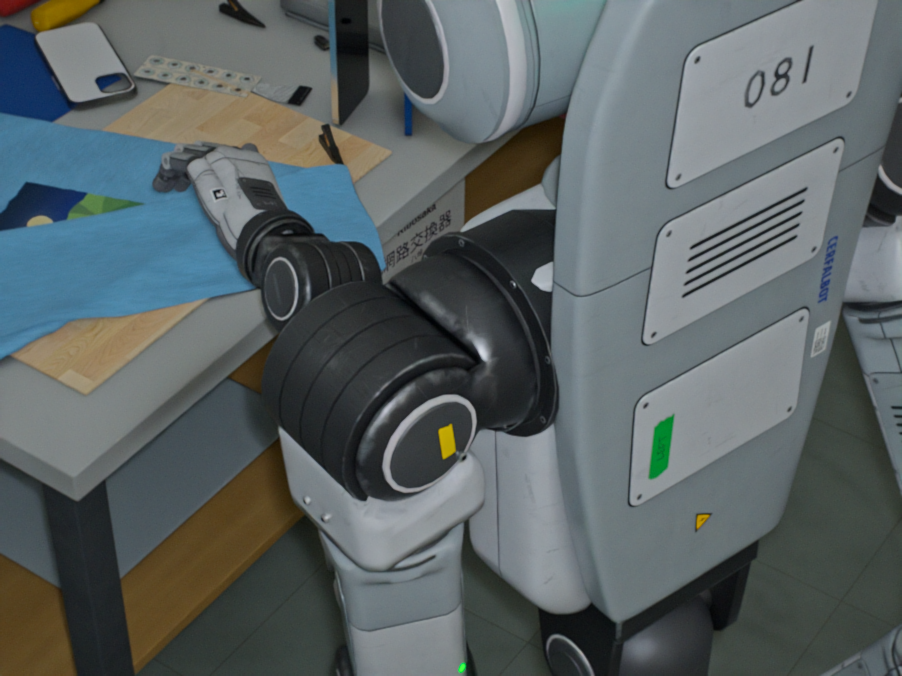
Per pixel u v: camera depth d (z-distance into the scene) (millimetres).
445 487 1095
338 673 1327
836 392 2840
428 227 2623
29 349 1673
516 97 1024
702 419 1151
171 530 2310
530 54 1014
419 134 1936
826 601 2526
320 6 2070
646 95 935
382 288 1084
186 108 1962
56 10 2061
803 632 2485
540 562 1196
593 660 1280
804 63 1006
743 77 977
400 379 1020
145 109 1960
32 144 1911
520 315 1069
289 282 1405
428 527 1100
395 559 1098
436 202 2612
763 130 1018
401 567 1119
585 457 1100
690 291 1067
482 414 1068
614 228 986
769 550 2595
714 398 1148
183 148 1567
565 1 1016
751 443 1205
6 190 1848
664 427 1128
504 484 1180
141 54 2045
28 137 1919
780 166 1053
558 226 993
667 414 1124
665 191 995
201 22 2095
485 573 2558
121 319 1706
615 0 911
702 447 1168
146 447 2419
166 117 1950
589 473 1110
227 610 2504
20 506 2338
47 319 1680
